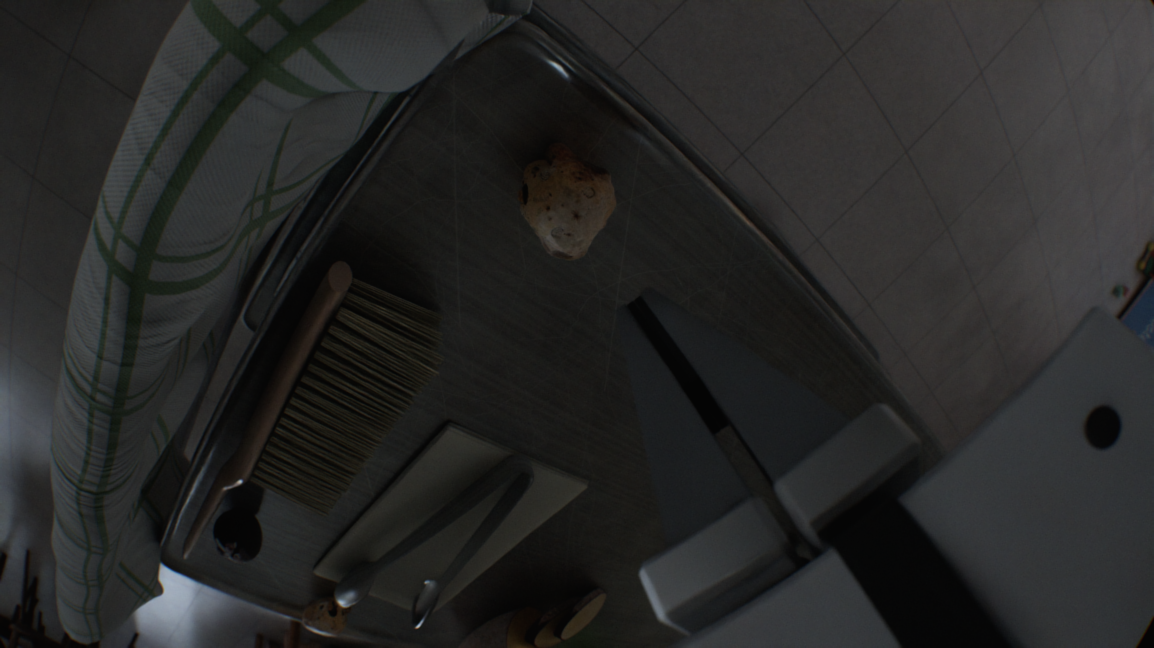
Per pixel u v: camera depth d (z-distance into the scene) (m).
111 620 0.255
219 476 0.271
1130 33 1.021
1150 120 1.237
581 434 0.321
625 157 0.228
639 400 0.115
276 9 0.079
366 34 0.090
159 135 0.083
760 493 0.393
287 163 0.151
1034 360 1.894
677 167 0.230
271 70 0.085
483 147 0.216
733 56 1.037
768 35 1.017
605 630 0.505
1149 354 0.051
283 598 0.400
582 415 0.311
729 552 0.078
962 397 1.902
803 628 0.061
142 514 0.313
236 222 0.120
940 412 1.923
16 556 1.741
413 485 0.320
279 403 0.234
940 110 1.157
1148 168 1.376
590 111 0.214
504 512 0.327
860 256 1.387
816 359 0.317
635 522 0.386
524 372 0.287
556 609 0.418
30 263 0.981
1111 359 0.055
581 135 0.219
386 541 0.352
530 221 0.212
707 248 0.260
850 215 1.305
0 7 0.610
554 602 0.447
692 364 0.114
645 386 0.117
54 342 1.126
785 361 0.313
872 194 1.278
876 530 0.064
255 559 0.361
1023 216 1.404
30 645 1.446
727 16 0.986
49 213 0.930
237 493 0.313
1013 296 1.614
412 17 0.093
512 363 0.282
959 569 0.054
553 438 0.319
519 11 0.161
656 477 0.100
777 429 0.092
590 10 0.952
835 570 0.064
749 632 0.065
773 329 0.297
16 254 0.954
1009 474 0.057
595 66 0.507
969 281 1.522
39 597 2.018
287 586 0.388
